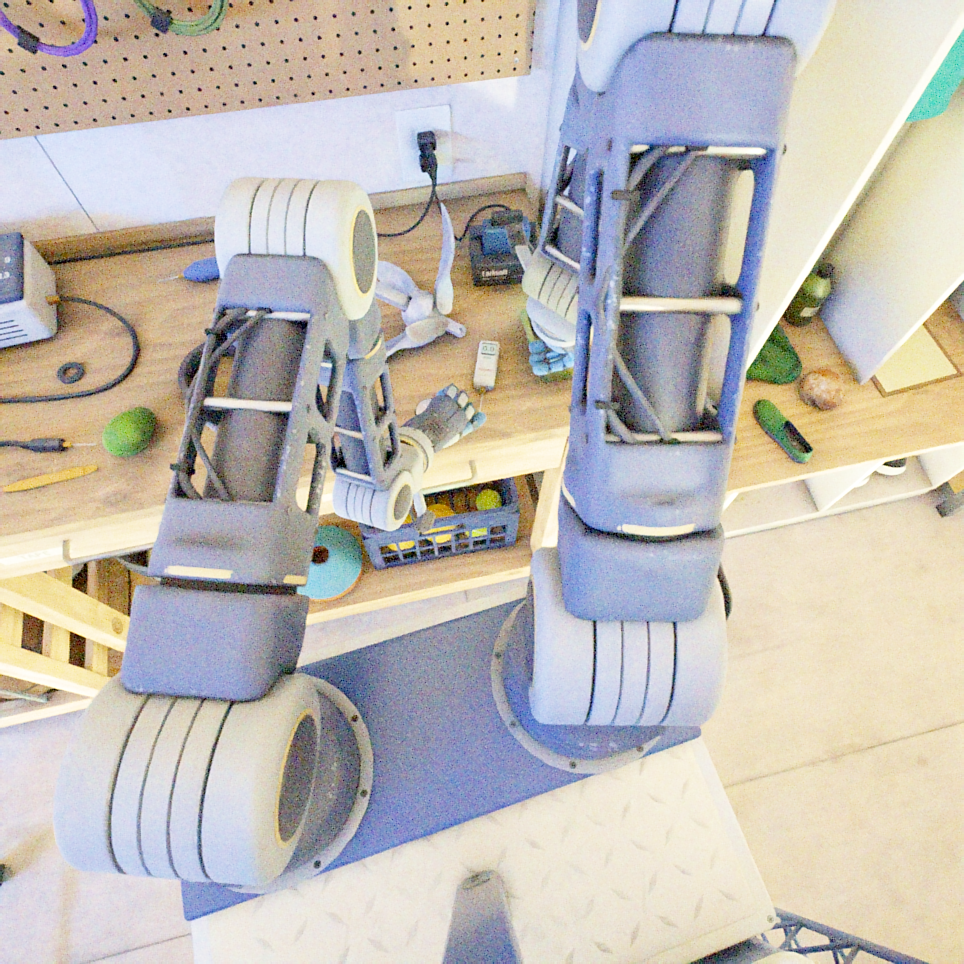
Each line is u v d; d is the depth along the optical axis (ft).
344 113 3.360
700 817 1.848
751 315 1.022
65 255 3.671
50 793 5.129
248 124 3.296
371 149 3.575
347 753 1.609
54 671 4.312
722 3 0.840
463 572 5.452
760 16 0.853
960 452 5.843
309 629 5.735
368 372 1.971
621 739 1.555
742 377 1.062
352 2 2.852
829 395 4.984
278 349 1.442
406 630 2.057
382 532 4.735
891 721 5.532
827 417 5.087
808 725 5.500
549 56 3.344
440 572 5.447
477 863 1.785
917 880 5.030
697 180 0.963
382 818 1.712
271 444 1.384
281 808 1.194
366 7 2.882
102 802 1.119
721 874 1.789
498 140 3.708
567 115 1.327
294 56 2.993
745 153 0.946
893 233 4.582
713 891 1.771
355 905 1.736
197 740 1.159
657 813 1.850
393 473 2.346
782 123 0.915
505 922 1.046
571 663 1.256
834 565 6.124
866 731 5.492
